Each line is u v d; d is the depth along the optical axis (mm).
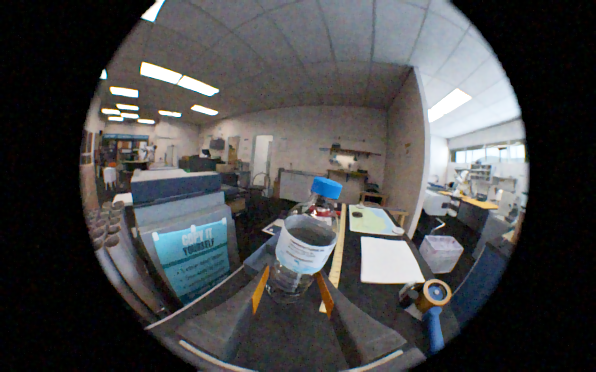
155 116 3007
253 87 2625
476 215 1013
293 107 3837
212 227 528
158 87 1335
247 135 4531
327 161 3578
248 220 2204
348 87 2343
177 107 2938
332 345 77
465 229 1265
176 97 2229
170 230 300
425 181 1192
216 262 521
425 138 1158
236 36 950
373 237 515
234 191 779
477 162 1310
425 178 1191
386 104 2620
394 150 2415
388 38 774
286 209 3052
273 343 78
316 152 3671
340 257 381
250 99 3335
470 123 1258
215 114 4486
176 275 254
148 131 3737
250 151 4491
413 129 1488
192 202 474
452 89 904
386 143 2986
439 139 3189
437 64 694
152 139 4180
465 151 1970
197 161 2062
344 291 233
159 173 441
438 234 1559
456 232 1345
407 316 92
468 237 938
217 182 651
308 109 3675
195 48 874
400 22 433
